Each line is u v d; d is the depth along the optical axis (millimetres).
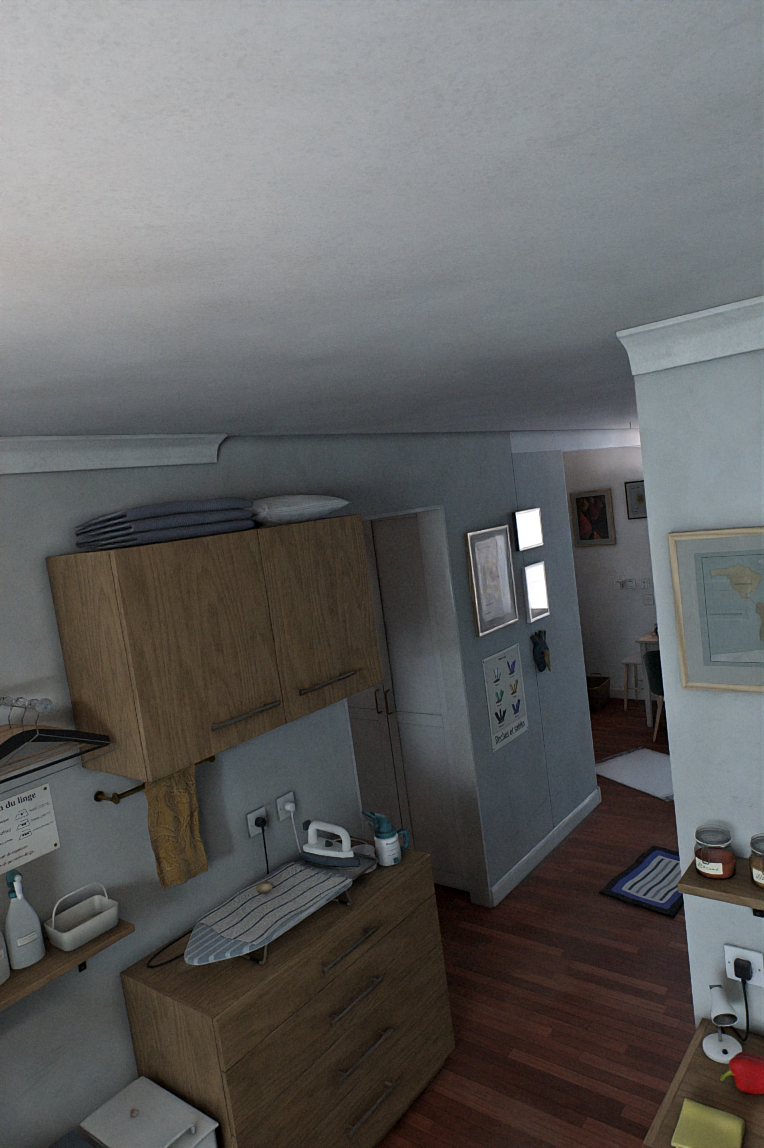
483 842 3917
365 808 4499
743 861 1732
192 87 522
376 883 2621
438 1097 2758
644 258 1100
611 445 5454
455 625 3797
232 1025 2050
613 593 7164
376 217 805
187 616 2120
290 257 895
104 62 482
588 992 3211
